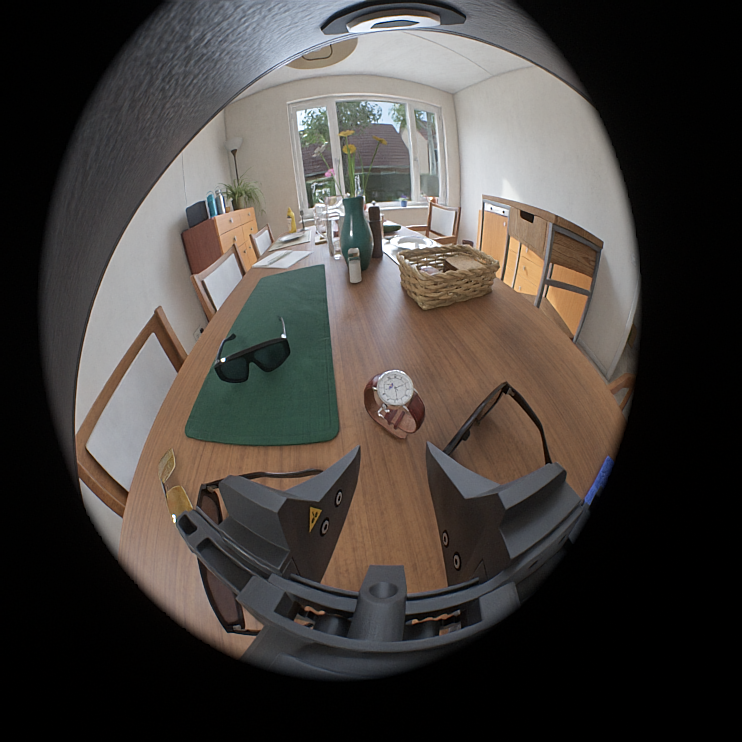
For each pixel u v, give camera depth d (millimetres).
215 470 159
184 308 1195
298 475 152
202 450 178
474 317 328
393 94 1888
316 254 835
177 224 1106
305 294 512
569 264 336
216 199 1324
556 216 305
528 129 820
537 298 486
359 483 154
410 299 423
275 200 2416
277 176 2277
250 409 237
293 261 791
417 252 472
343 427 211
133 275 638
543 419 118
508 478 98
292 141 2149
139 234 673
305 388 263
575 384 107
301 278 613
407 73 1577
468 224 2612
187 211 1113
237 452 184
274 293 551
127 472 99
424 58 1153
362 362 294
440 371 249
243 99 1659
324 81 1743
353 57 1327
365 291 484
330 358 307
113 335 443
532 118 677
